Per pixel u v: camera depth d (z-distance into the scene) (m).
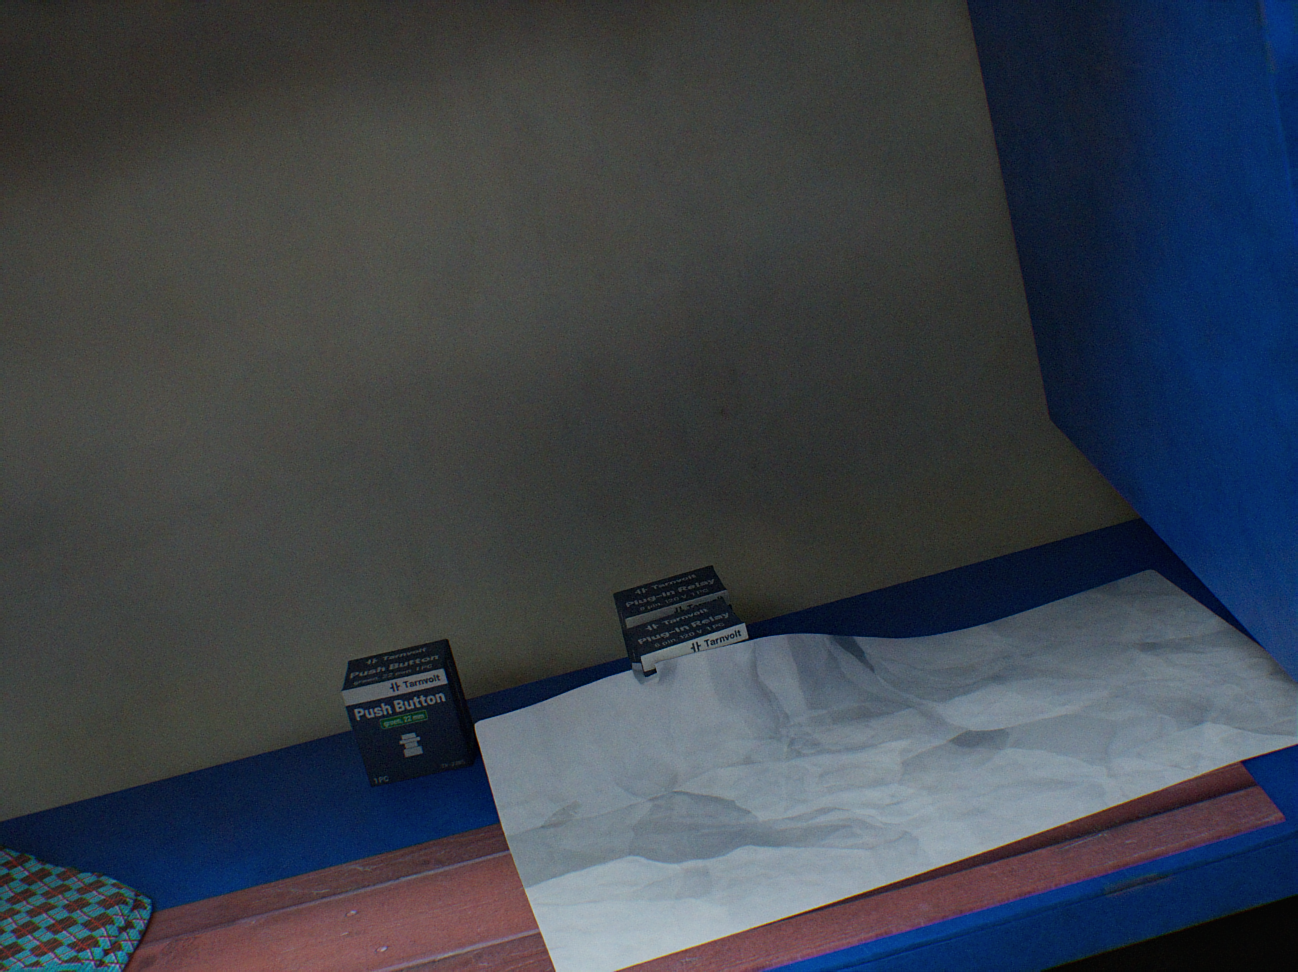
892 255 1.541
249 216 1.482
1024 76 1.271
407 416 1.535
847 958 1.120
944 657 1.390
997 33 1.305
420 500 1.553
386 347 1.519
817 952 1.128
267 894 1.306
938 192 1.532
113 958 1.260
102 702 1.568
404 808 1.374
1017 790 1.223
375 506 1.550
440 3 1.457
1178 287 1.090
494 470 1.553
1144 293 1.152
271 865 1.344
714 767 1.326
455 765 1.404
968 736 1.290
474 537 1.565
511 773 1.343
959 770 1.258
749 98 1.499
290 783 1.439
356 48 1.459
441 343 1.523
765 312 1.543
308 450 1.533
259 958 1.241
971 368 1.572
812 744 1.324
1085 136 1.181
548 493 1.562
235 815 1.415
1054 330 1.365
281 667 1.576
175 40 1.443
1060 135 1.230
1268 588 1.072
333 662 1.580
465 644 1.587
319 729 1.593
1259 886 1.135
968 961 1.127
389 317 1.513
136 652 1.561
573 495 1.565
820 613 1.493
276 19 1.447
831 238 1.533
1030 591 1.451
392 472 1.545
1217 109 0.962
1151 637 1.351
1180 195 1.047
